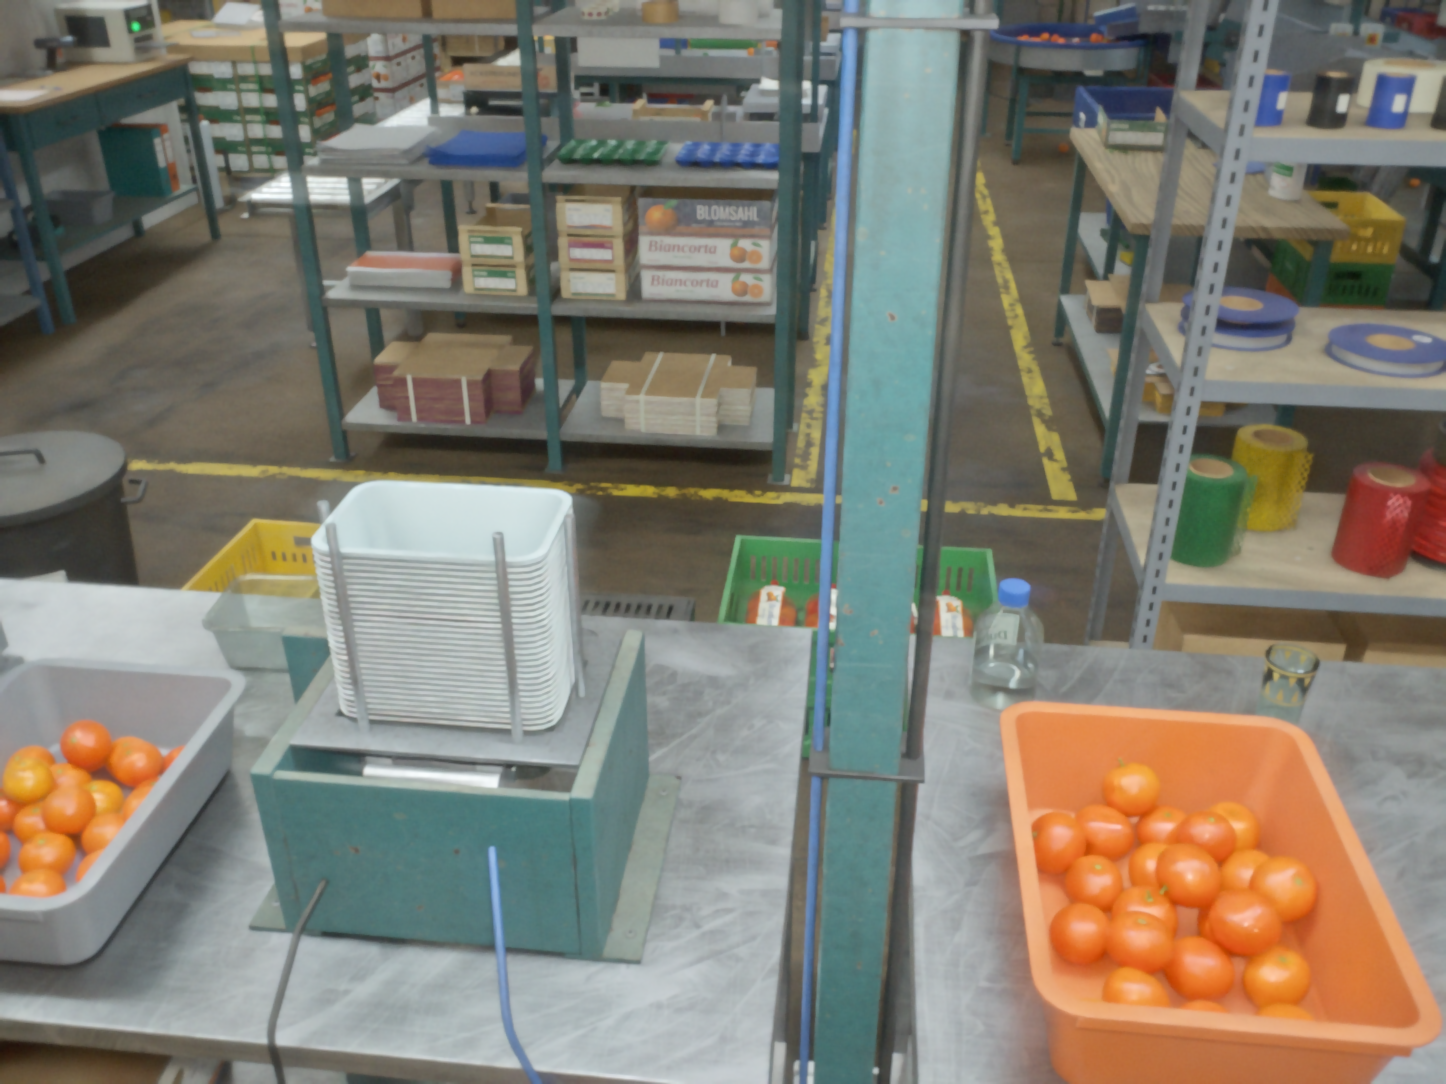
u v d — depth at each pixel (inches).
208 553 143.86
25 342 205.48
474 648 42.71
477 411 161.56
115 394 185.86
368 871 44.25
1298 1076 38.53
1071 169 316.59
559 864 43.05
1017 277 236.66
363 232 167.73
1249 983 42.57
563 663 44.93
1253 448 102.04
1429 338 93.41
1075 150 336.58
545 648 42.77
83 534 112.50
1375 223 175.54
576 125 193.17
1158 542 95.93
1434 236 243.26
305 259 152.91
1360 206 189.15
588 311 152.13
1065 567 141.05
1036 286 231.79
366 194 179.75
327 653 51.76
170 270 240.63
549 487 158.70
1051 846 47.43
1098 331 183.69
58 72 224.99
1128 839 48.42
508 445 169.94
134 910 47.24
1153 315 101.73
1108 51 299.78
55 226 218.84
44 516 108.48
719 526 149.60
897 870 38.22
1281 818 48.65
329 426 163.51
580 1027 42.55
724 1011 43.13
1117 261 216.61
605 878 44.70
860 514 31.65
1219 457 100.12
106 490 112.86
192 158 287.98
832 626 110.02
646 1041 42.05
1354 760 55.02
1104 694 59.32
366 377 191.84
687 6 144.12
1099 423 176.44
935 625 113.37
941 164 27.38
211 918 46.89
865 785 35.72
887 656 33.57
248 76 277.73
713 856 49.78
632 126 192.28
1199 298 86.80
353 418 164.03
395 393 161.74
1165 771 50.61
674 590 136.67
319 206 177.53
